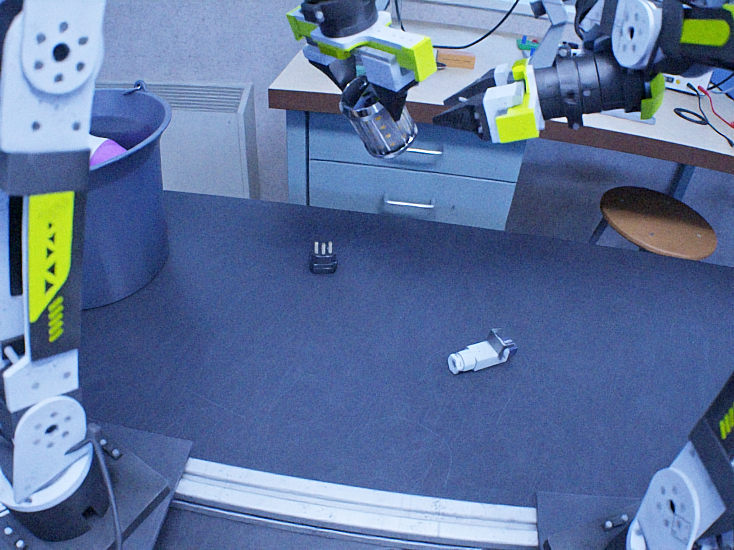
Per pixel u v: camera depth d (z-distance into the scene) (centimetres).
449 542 44.8
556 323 72.9
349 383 62.3
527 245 87.7
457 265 81.8
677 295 80.1
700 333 73.2
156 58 153.3
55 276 29.6
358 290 75.6
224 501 45.3
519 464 54.9
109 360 61.8
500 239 88.4
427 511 46.2
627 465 55.0
